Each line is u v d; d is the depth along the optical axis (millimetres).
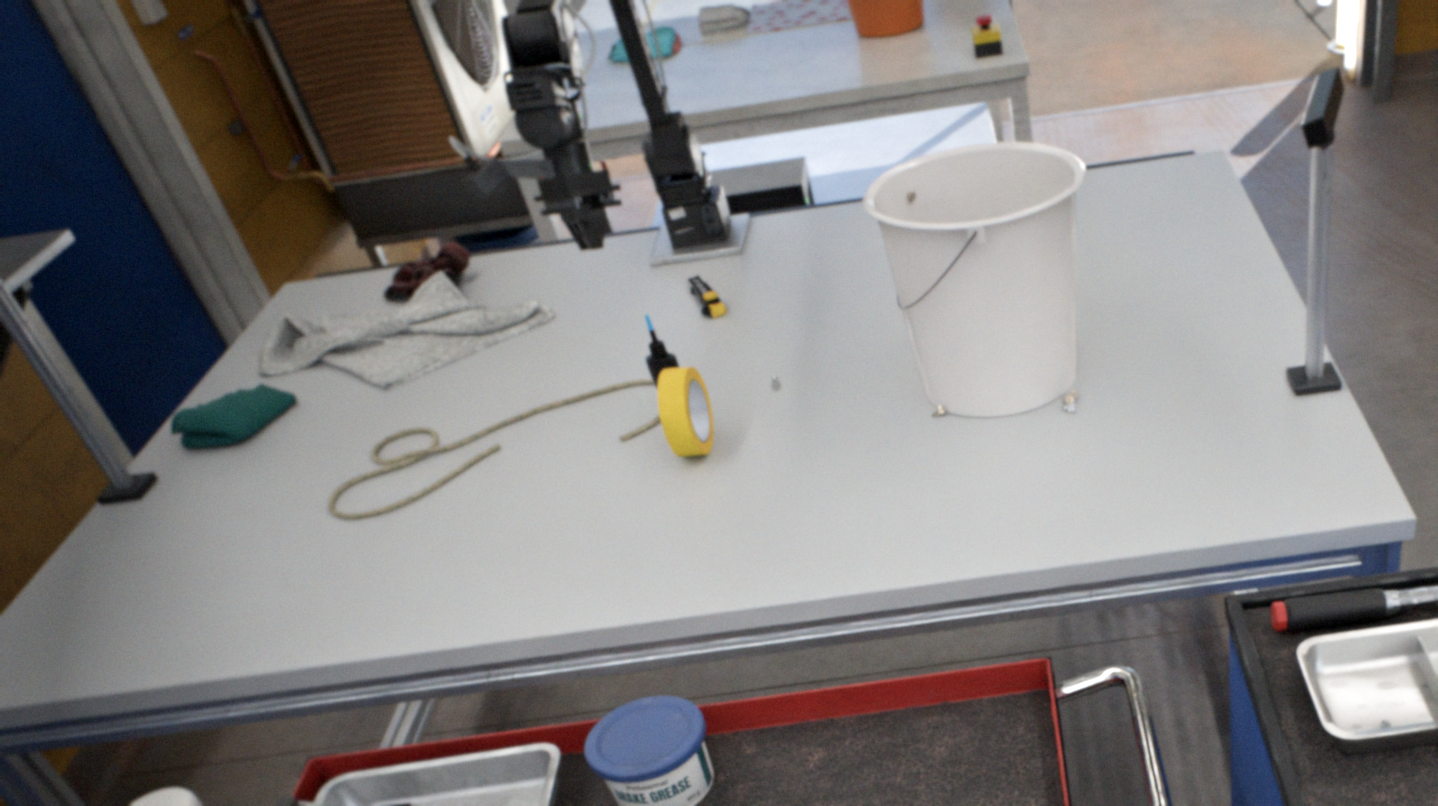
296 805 1061
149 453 1942
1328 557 1499
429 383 2011
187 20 3559
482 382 1992
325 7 3774
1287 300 1889
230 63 3739
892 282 2094
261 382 2085
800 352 1944
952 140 4647
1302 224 4358
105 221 3513
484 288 2271
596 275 2257
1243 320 1858
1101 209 2219
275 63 3851
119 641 1573
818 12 3721
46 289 3648
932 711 1386
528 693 2947
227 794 2805
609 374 1963
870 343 1940
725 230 2270
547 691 2945
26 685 1526
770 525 1600
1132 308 1927
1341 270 4068
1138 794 2497
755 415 1814
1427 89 5177
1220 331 1842
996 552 1502
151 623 1595
